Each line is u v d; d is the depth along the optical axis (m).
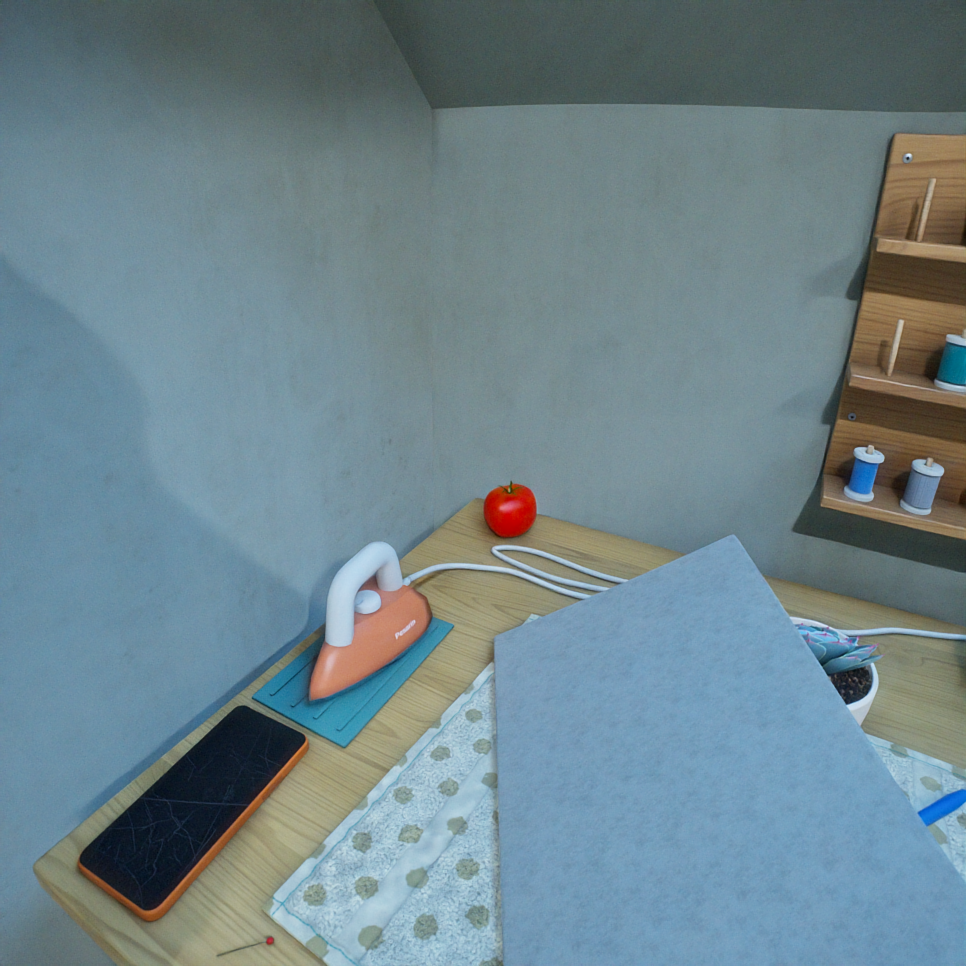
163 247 0.438
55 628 0.417
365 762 0.440
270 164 0.509
